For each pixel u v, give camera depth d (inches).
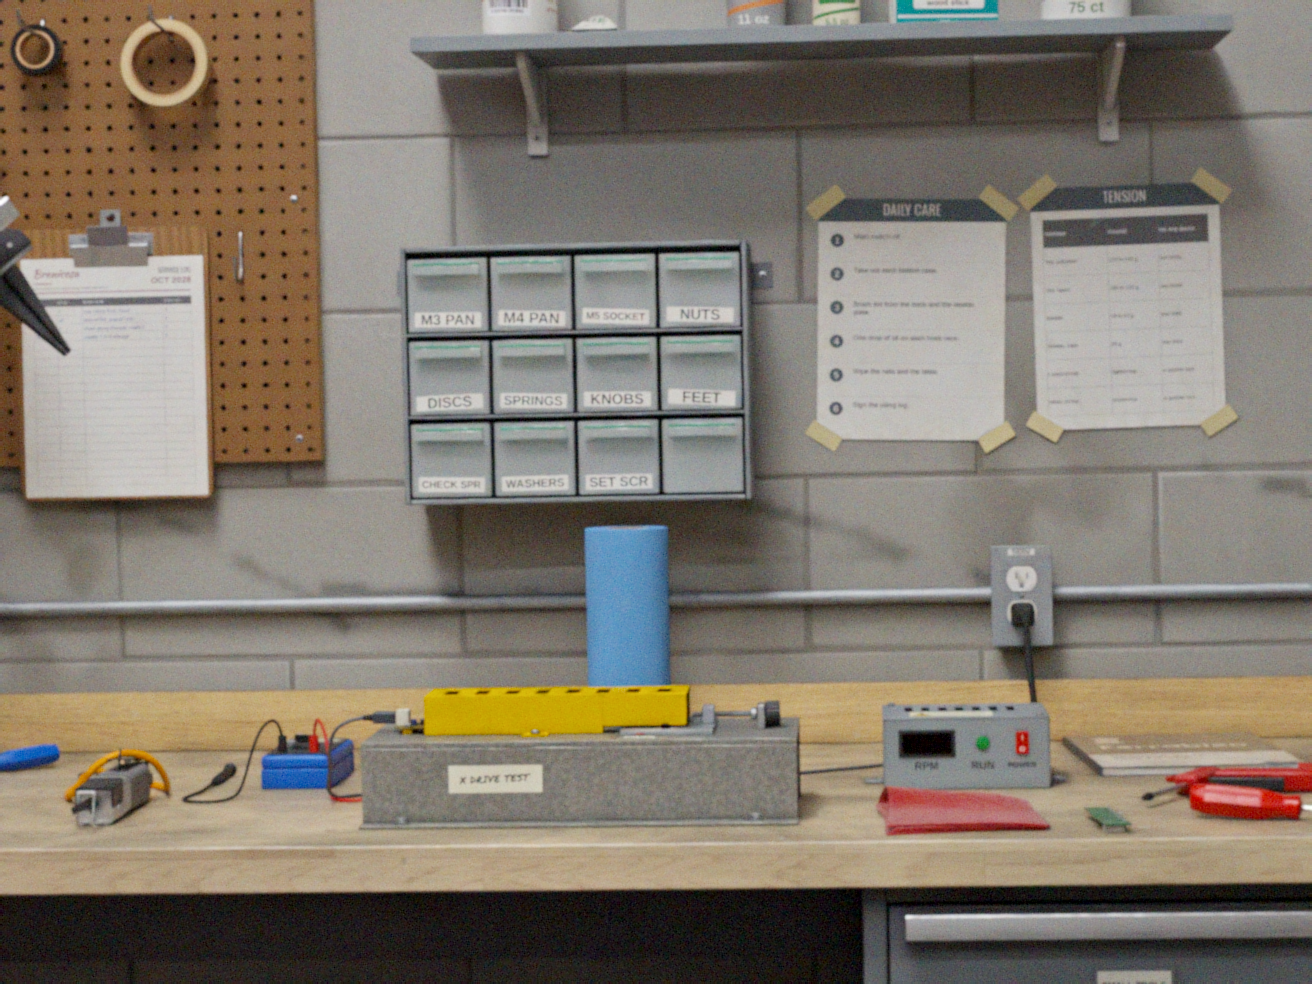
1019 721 120.45
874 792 120.39
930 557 137.36
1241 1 135.53
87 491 138.29
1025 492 136.99
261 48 137.42
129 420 138.07
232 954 138.06
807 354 137.36
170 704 138.83
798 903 136.31
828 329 137.18
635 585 127.62
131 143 137.96
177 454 137.97
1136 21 128.06
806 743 137.06
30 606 139.28
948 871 107.65
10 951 138.73
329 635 139.25
